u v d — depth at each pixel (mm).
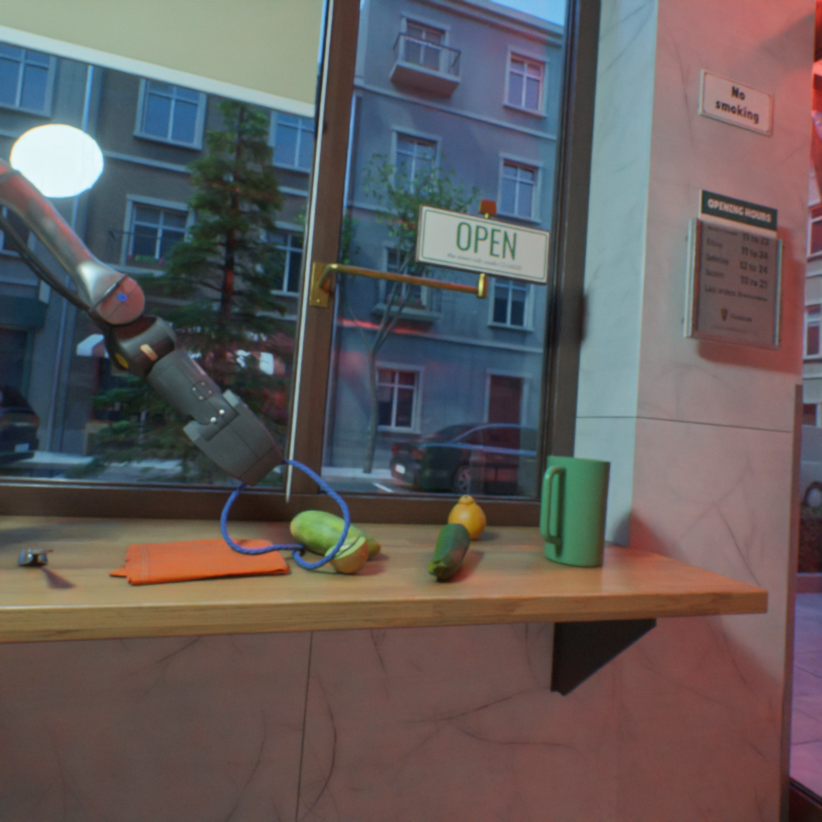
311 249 1052
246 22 997
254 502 1003
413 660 892
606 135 1212
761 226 1109
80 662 745
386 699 876
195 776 785
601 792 994
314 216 1055
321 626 580
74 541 749
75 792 738
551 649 971
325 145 1066
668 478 1062
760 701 1117
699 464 1087
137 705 765
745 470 1124
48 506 902
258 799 811
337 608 586
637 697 1025
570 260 1230
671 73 1094
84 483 940
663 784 1037
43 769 728
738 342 1072
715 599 746
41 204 630
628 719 1017
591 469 832
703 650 1076
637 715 1023
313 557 762
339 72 1079
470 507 972
